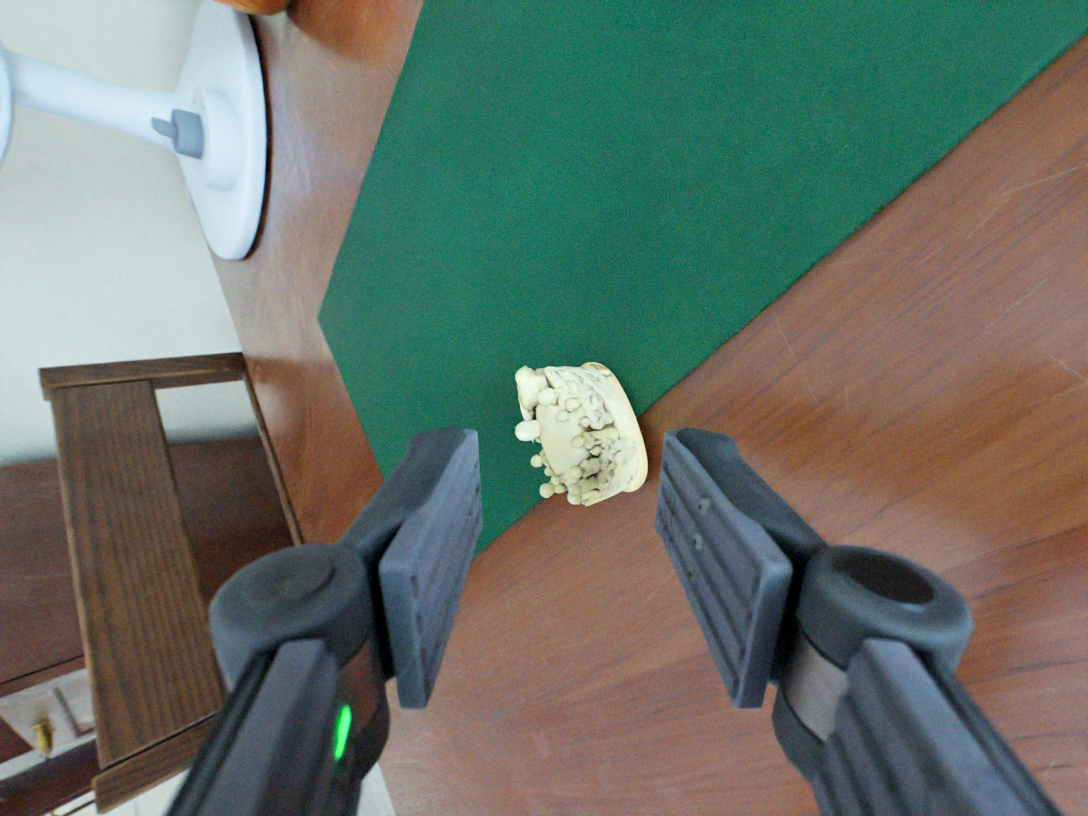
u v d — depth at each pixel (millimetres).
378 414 267
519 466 186
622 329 145
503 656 213
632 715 163
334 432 322
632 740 164
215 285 702
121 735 350
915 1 90
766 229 113
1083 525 84
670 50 125
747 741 134
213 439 999
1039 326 85
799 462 116
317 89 283
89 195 531
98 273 606
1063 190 82
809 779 53
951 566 98
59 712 765
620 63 136
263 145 346
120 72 460
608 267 146
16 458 786
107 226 566
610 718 171
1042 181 83
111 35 437
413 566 54
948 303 94
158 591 406
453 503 72
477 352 197
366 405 276
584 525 169
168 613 401
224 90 341
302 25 288
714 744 142
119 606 389
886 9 93
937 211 94
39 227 533
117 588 394
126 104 348
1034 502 88
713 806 144
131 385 487
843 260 105
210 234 422
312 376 340
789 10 105
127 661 373
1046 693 90
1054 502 87
